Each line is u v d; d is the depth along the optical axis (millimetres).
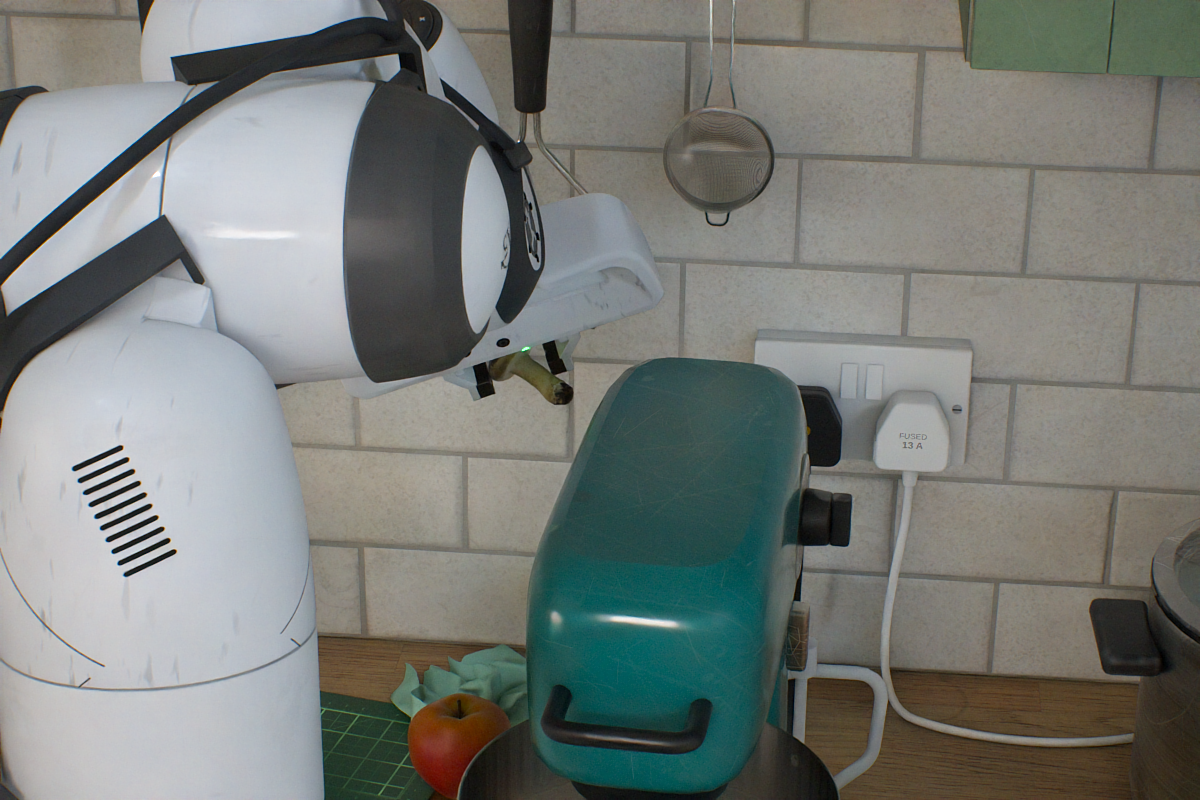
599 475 1279
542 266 1297
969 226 1644
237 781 826
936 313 1671
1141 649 1518
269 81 891
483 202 866
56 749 818
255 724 826
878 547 1747
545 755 1219
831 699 1749
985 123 1614
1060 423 1695
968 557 1744
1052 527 1728
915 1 1586
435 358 872
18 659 819
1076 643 1763
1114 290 1652
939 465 1662
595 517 1235
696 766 1200
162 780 815
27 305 841
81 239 850
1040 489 1718
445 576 1791
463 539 1780
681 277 1681
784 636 1316
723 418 1345
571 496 1258
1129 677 1770
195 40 931
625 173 1652
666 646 1174
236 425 808
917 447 1658
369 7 957
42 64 1661
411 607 1805
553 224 1446
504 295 1260
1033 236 1642
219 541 804
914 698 1752
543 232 1313
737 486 1269
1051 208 1633
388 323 853
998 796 1638
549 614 1186
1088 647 1763
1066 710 1739
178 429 795
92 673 805
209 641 808
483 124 1254
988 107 1609
